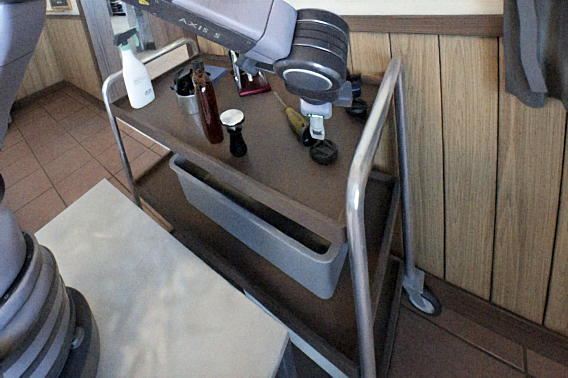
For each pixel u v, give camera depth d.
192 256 0.507
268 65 0.318
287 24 0.217
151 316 0.424
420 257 0.821
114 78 0.950
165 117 0.806
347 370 0.436
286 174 0.514
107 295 0.466
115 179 1.661
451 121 0.682
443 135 0.703
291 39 0.216
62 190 1.650
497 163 0.637
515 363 0.635
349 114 0.629
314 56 0.201
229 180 0.532
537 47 0.505
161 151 1.838
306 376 0.630
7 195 1.692
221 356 0.360
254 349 0.361
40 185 1.732
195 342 0.381
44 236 0.611
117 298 0.459
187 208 0.843
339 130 0.600
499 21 0.561
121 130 2.195
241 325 0.391
